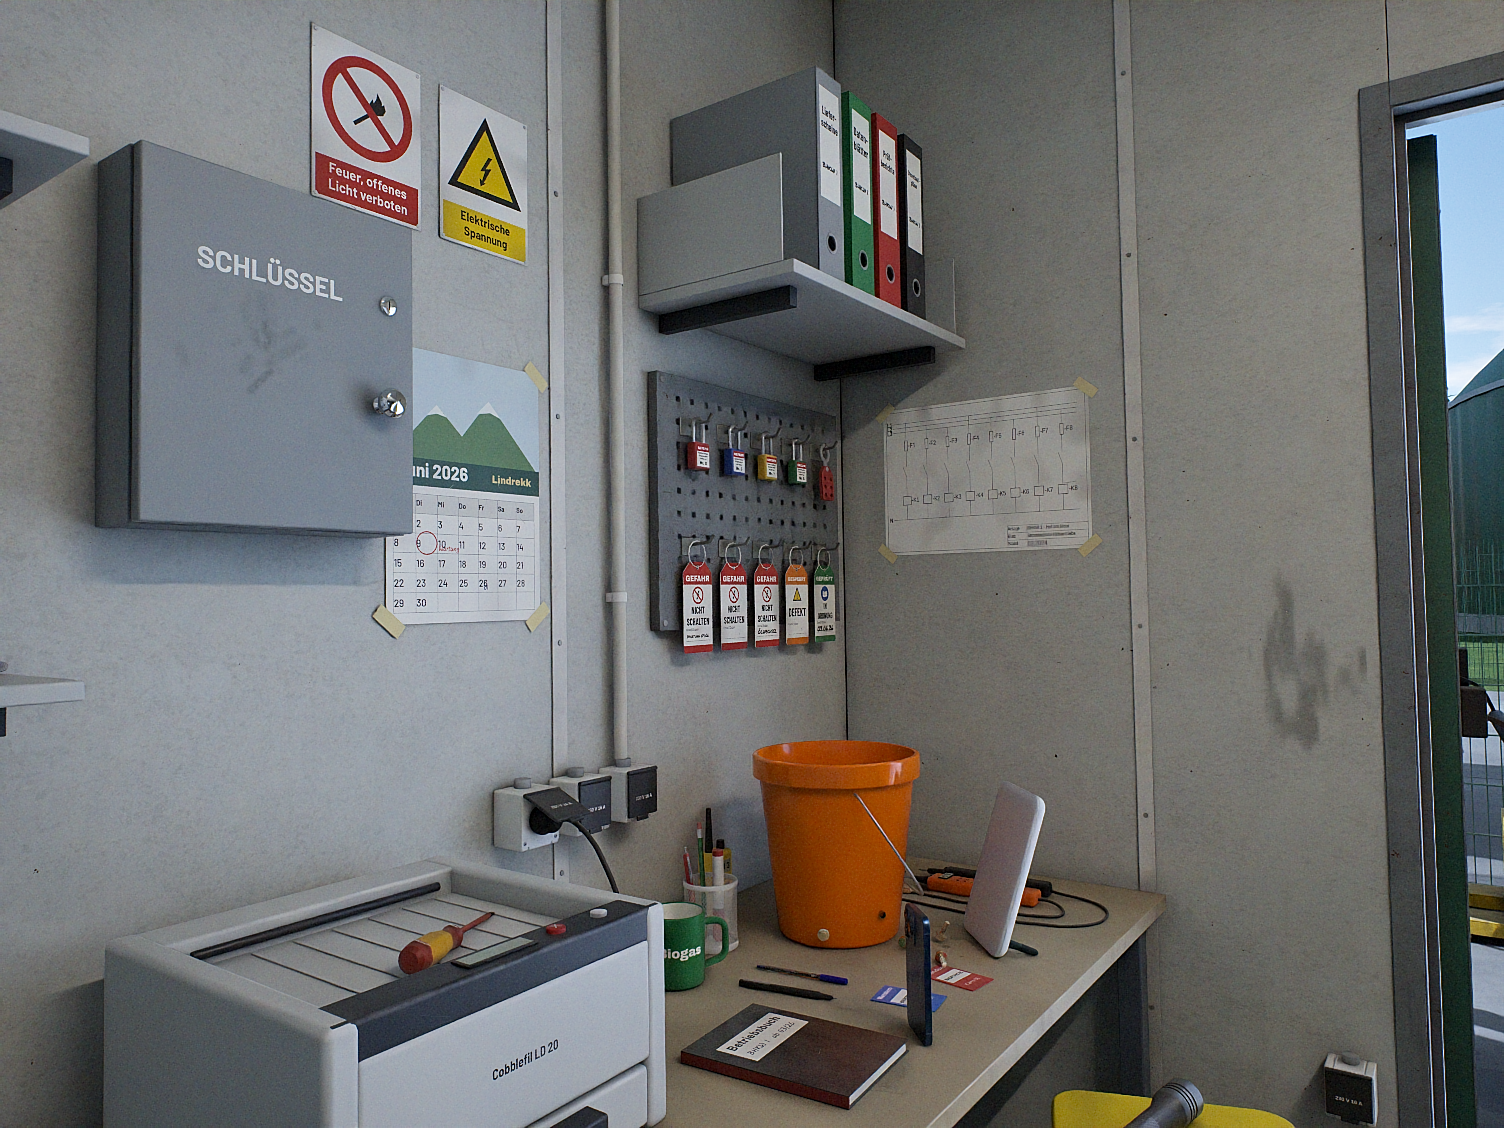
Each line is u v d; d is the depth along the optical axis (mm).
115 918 993
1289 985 1646
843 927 1497
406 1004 775
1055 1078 1865
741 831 1823
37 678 762
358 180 1236
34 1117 933
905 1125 1003
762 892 1799
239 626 1102
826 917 1499
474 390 1368
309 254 1084
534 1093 871
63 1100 952
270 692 1127
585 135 1562
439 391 1322
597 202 1578
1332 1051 1609
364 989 877
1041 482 1903
